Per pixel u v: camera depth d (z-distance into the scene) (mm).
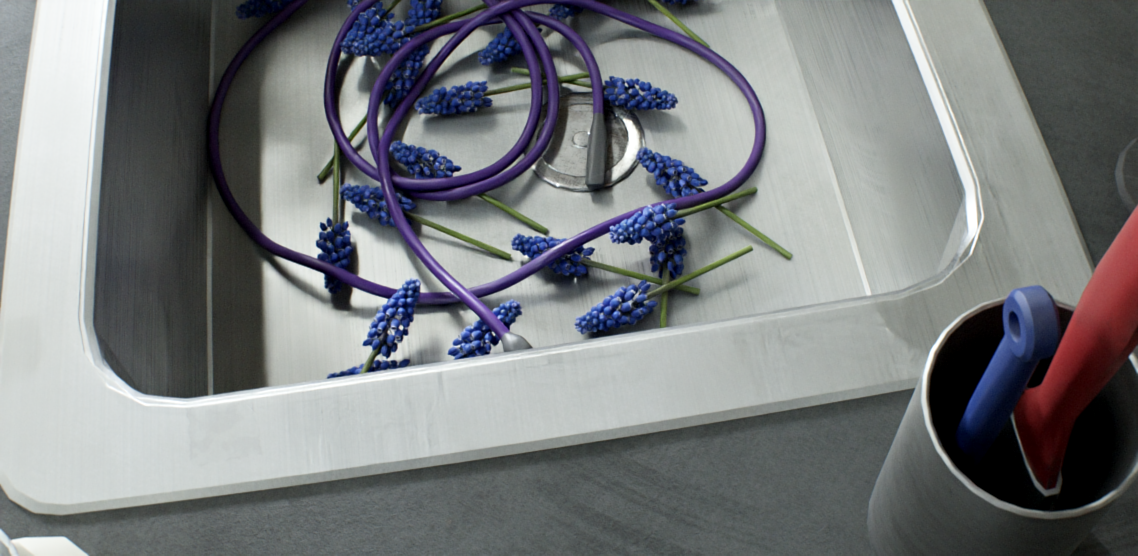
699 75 742
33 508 442
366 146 727
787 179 702
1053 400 337
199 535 436
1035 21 539
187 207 663
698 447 445
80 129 529
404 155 703
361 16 747
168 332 591
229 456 449
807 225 686
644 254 682
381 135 730
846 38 632
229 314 674
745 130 720
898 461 378
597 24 765
